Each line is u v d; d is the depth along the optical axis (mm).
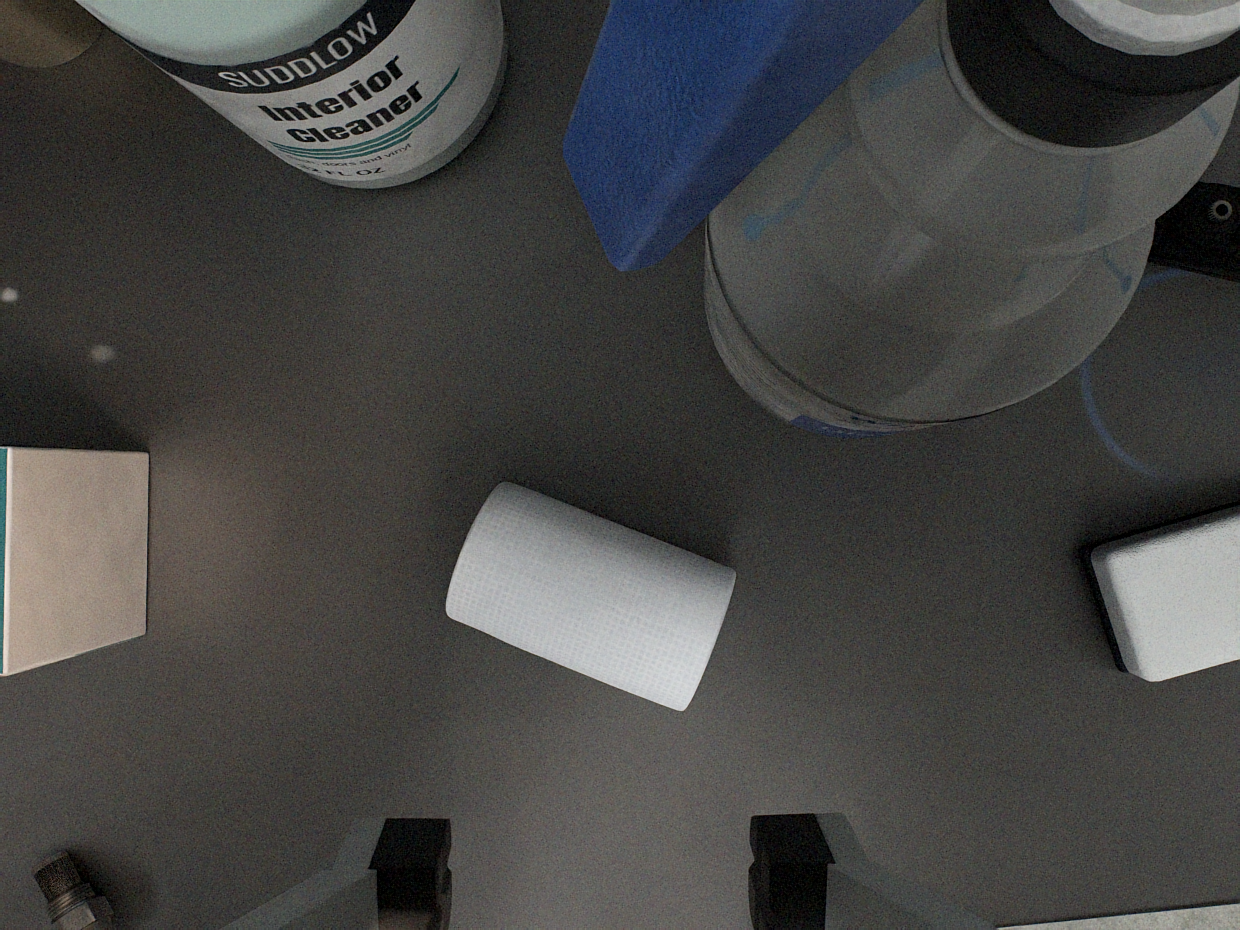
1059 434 321
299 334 341
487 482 335
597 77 98
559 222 335
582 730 330
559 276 335
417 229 339
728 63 74
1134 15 102
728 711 327
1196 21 101
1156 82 106
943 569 323
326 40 234
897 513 324
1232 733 314
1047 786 318
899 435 325
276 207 343
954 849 320
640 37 86
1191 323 319
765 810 325
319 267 341
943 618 322
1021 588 321
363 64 251
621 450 332
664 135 89
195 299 344
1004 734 320
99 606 315
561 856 330
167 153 347
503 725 332
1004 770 319
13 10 315
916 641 323
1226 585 293
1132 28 102
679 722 328
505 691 333
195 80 248
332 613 338
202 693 341
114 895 341
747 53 72
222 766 339
